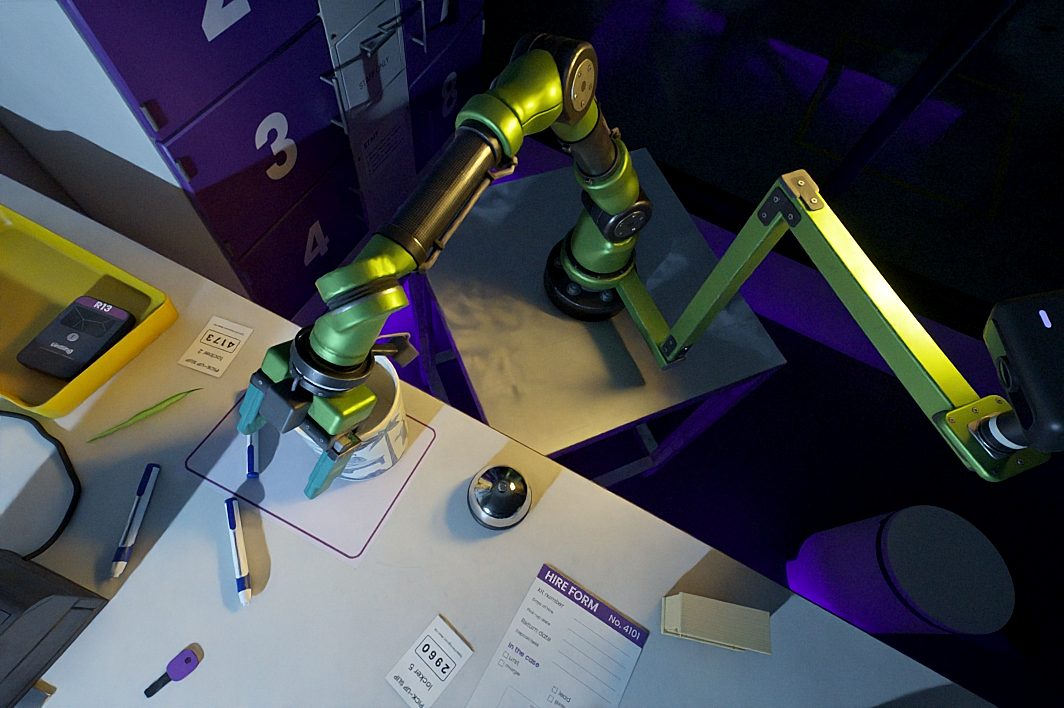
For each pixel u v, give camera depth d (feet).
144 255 2.732
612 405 3.159
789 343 6.667
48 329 2.447
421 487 2.410
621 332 3.379
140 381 2.468
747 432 6.089
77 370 2.388
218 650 2.082
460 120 1.691
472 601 2.242
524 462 2.514
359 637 2.145
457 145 1.631
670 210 3.856
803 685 2.271
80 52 2.352
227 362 2.547
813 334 6.657
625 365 3.282
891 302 1.746
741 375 3.350
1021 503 6.126
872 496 5.947
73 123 2.903
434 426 2.535
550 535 2.390
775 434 6.120
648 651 2.246
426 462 2.460
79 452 2.319
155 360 2.516
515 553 2.340
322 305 4.617
